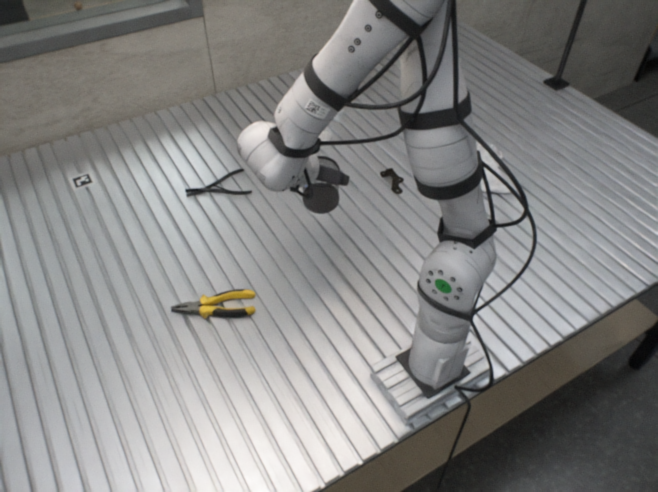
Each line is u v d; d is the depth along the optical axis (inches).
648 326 72.71
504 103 69.66
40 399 41.60
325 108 28.14
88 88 66.36
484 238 32.38
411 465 60.00
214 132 65.49
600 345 70.65
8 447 39.02
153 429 40.00
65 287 48.94
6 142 65.46
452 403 41.53
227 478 37.64
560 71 71.03
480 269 32.11
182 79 71.85
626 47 120.49
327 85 27.12
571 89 72.00
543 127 66.12
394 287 49.16
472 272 31.65
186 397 41.74
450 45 26.92
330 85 27.07
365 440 39.52
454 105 26.40
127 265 50.75
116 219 54.93
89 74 65.37
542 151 62.95
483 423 63.35
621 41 118.03
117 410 40.99
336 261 51.24
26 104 63.88
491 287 49.47
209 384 42.50
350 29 24.92
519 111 68.43
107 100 68.50
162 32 66.63
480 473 68.53
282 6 72.52
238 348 44.72
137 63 67.47
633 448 70.82
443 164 28.24
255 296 48.97
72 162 61.03
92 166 61.31
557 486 67.51
